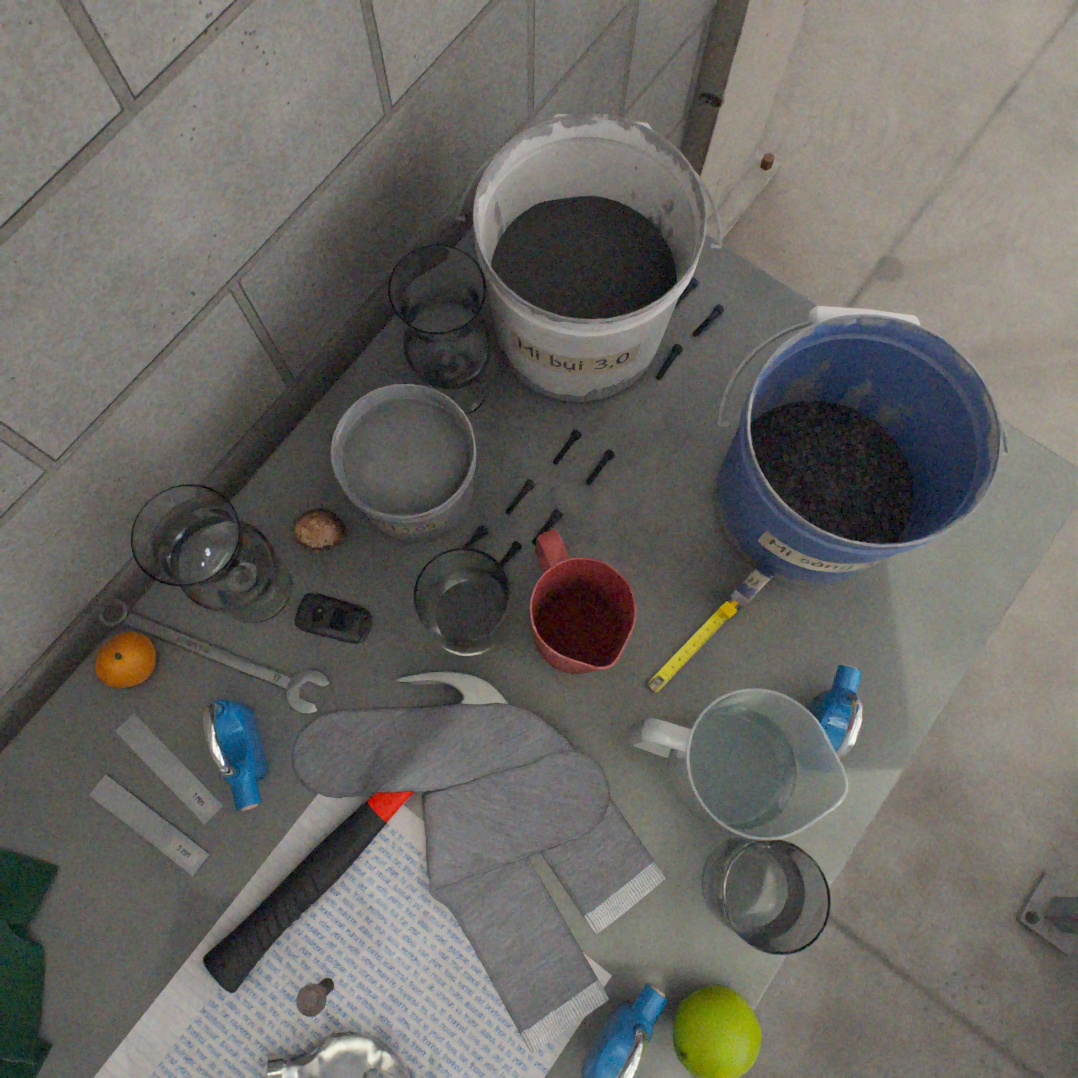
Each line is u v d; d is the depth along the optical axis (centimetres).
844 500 88.9
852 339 81.6
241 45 63.5
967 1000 156.4
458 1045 81.6
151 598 91.7
